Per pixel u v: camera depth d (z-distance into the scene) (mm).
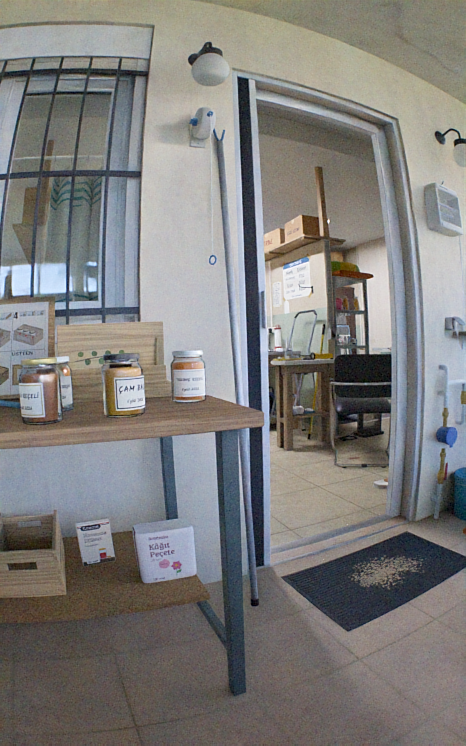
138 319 1367
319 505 2261
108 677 895
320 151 3021
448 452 1962
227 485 798
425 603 1192
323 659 985
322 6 1282
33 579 856
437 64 1614
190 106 1316
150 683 890
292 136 2842
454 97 1933
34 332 1072
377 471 2806
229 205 1410
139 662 982
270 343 5031
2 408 834
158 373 1014
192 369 869
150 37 1234
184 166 1333
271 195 4712
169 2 1213
